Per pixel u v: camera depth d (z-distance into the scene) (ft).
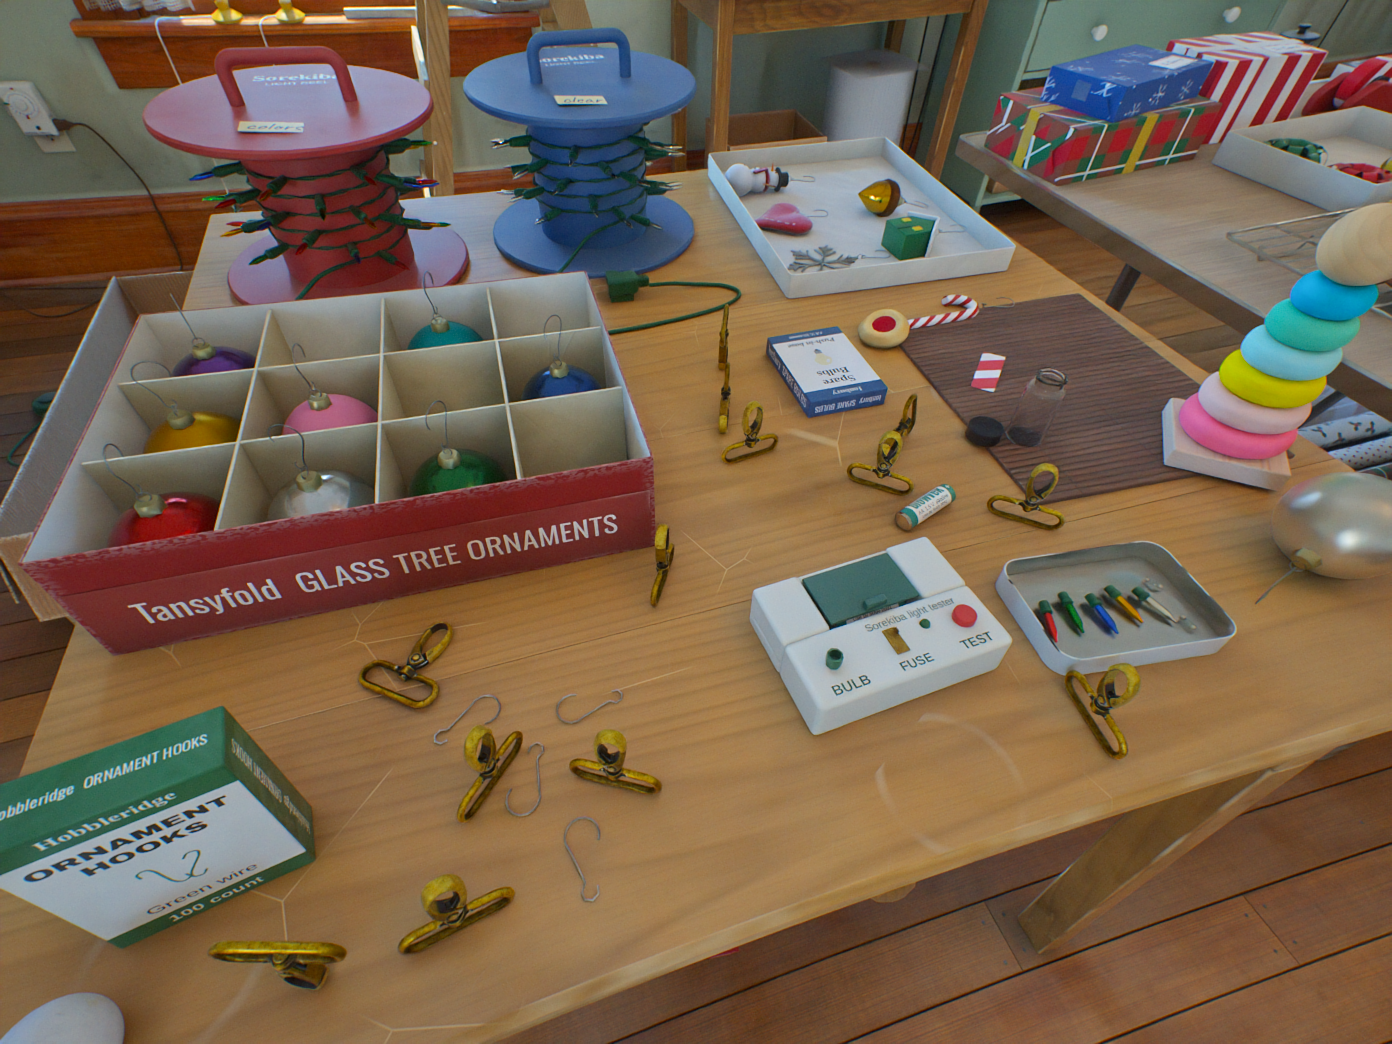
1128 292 3.539
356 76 2.322
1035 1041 2.953
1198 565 1.583
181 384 1.607
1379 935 3.262
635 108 2.182
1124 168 2.907
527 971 1.040
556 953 1.055
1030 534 1.641
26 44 5.926
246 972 1.045
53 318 6.557
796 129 7.546
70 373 4.720
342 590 1.435
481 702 1.329
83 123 6.326
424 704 1.308
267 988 1.032
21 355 6.157
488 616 1.465
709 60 7.364
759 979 3.065
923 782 1.234
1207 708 1.345
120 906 1.002
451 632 1.419
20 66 6.000
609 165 2.381
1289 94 3.038
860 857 1.148
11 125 6.221
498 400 1.842
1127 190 2.811
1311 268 2.367
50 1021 0.914
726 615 1.471
